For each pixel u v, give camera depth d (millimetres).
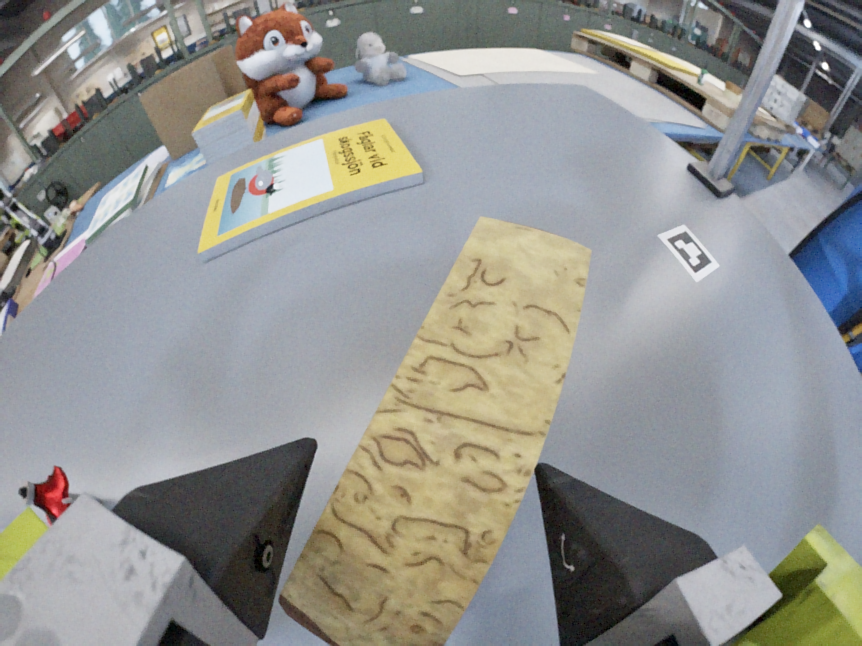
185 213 262
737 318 167
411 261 201
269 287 197
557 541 63
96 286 223
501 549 115
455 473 73
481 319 95
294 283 198
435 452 76
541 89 383
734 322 165
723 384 143
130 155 1453
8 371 163
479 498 69
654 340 164
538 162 260
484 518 66
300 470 70
